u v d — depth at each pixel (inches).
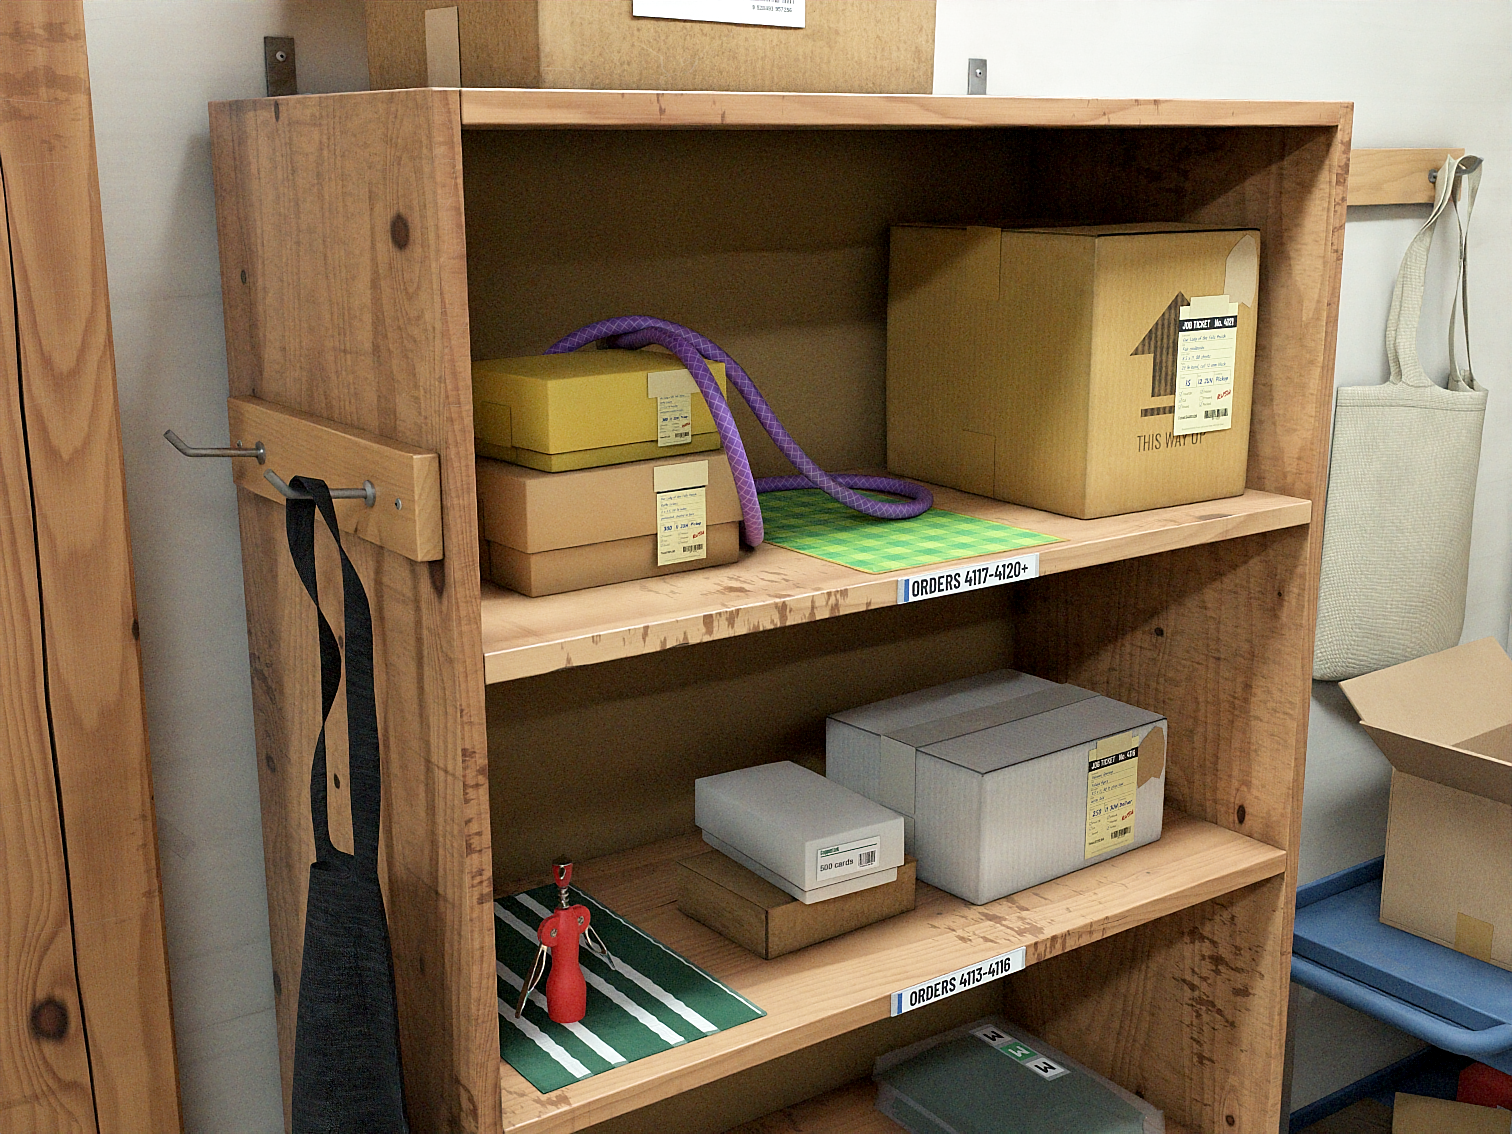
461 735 46.16
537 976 54.38
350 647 46.05
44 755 50.94
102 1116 54.06
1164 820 71.62
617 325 57.60
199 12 54.84
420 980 50.69
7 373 48.37
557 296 62.59
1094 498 61.82
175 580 57.82
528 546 51.06
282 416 51.16
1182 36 80.04
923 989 57.96
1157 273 61.29
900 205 70.82
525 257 61.57
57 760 51.22
